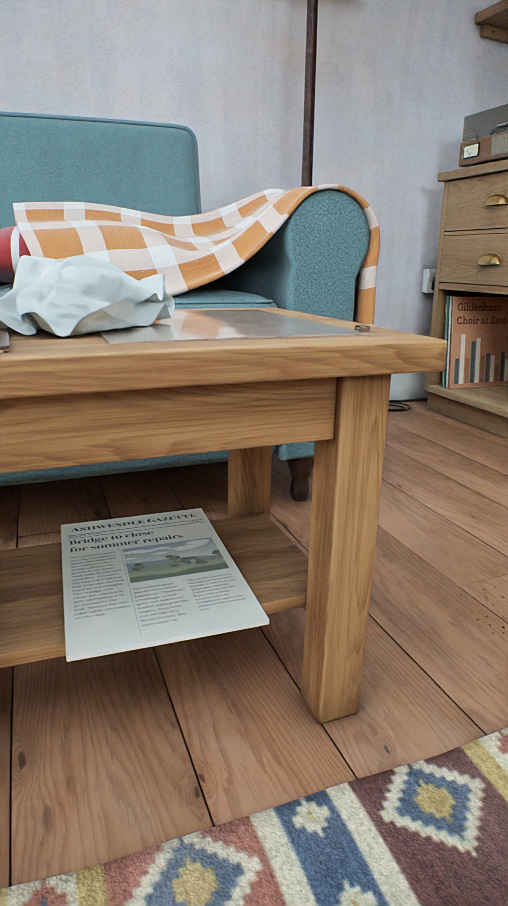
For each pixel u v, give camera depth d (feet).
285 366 1.445
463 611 2.746
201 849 1.564
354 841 1.591
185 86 5.205
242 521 2.639
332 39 5.534
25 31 4.614
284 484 4.336
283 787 1.789
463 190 5.658
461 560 3.237
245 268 3.969
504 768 1.832
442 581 3.013
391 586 2.963
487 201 5.266
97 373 1.282
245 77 5.365
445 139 6.315
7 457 1.392
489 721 2.058
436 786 1.771
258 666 2.355
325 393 1.660
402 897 1.433
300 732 2.013
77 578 2.092
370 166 6.100
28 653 1.732
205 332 1.628
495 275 5.397
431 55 5.947
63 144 4.110
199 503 3.973
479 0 5.936
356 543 1.836
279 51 5.397
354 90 5.777
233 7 5.126
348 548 1.830
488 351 6.470
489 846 1.567
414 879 1.480
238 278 4.090
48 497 4.027
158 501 3.992
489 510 3.911
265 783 1.803
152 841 1.602
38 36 4.660
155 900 1.421
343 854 1.553
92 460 1.473
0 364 1.202
